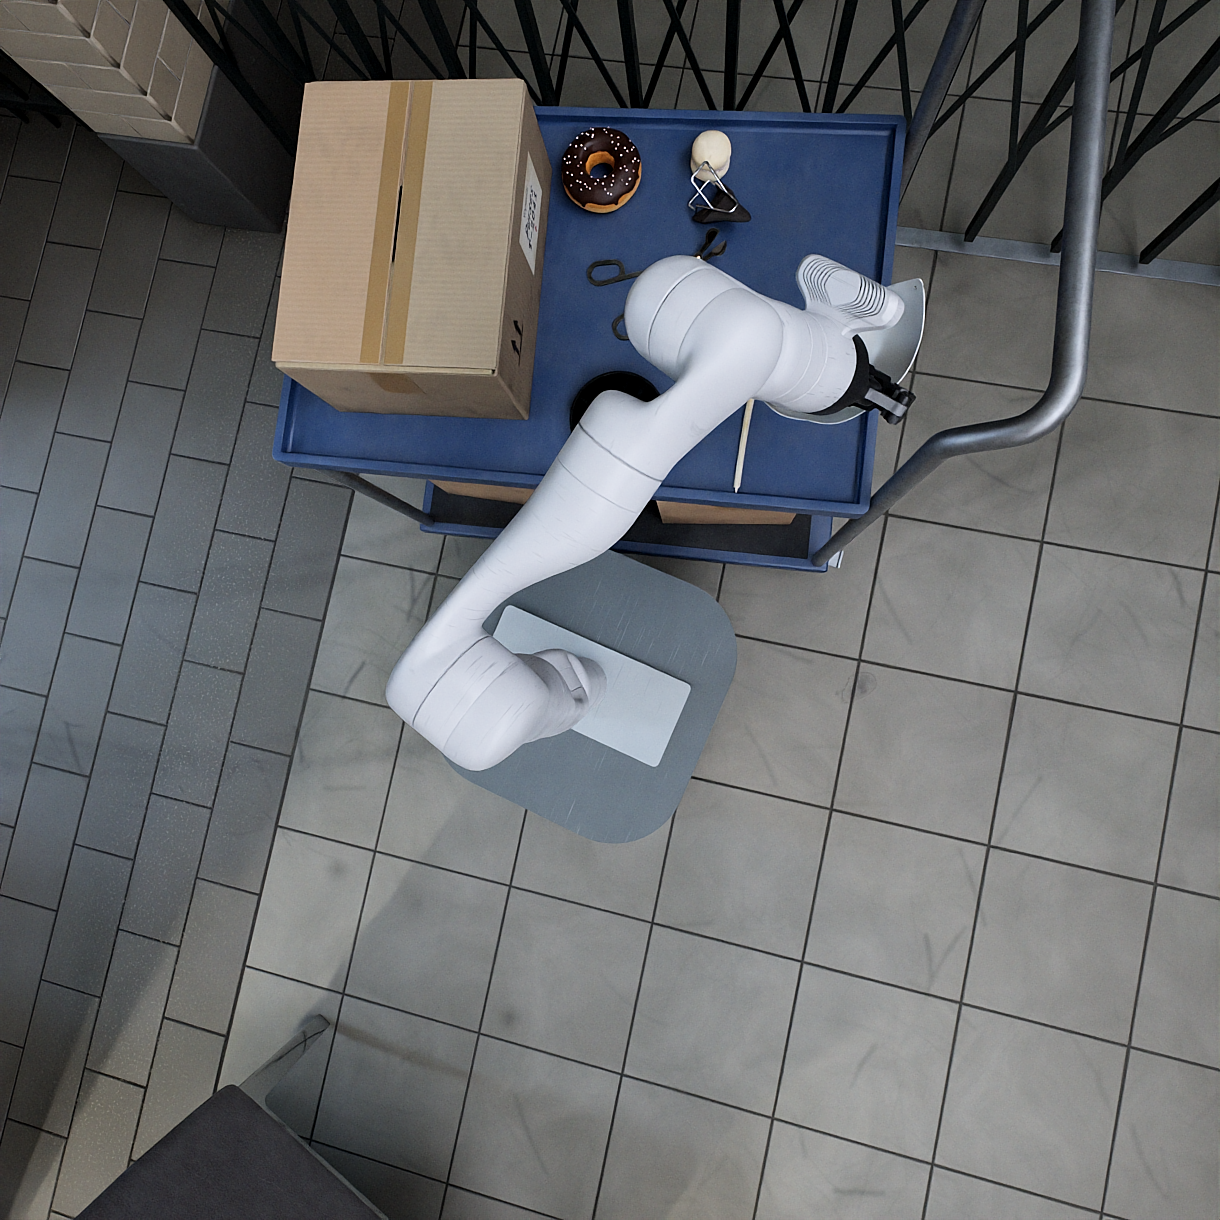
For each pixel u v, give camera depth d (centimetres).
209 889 165.6
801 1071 147.7
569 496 49.5
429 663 54.3
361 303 83.5
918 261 158.2
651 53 169.4
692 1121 149.4
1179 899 142.1
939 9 162.2
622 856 155.4
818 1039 147.8
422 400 92.2
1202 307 150.5
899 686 151.6
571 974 154.6
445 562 165.3
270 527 171.1
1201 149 153.1
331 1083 158.8
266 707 167.6
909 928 147.5
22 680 175.4
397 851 161.2
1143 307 151.9
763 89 165.5
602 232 97.5
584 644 128.8
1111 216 154.2
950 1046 144.8
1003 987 144.6
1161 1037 140.6
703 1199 147.9
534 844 157.8
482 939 157.5
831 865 150.2
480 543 164.7
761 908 151.2
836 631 153.9
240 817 166.2
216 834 166.5
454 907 158.7
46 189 185.9
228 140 155.0
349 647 166.4
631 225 97.1
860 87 124.1
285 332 84.4
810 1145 146.4
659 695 126.5
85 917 168.6
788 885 150.9
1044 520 151.0
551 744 129.1
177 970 165.0
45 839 171.4
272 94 164.9
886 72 162.5
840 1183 145.2
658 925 153.5
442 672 54.1
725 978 150.9
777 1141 147.2
